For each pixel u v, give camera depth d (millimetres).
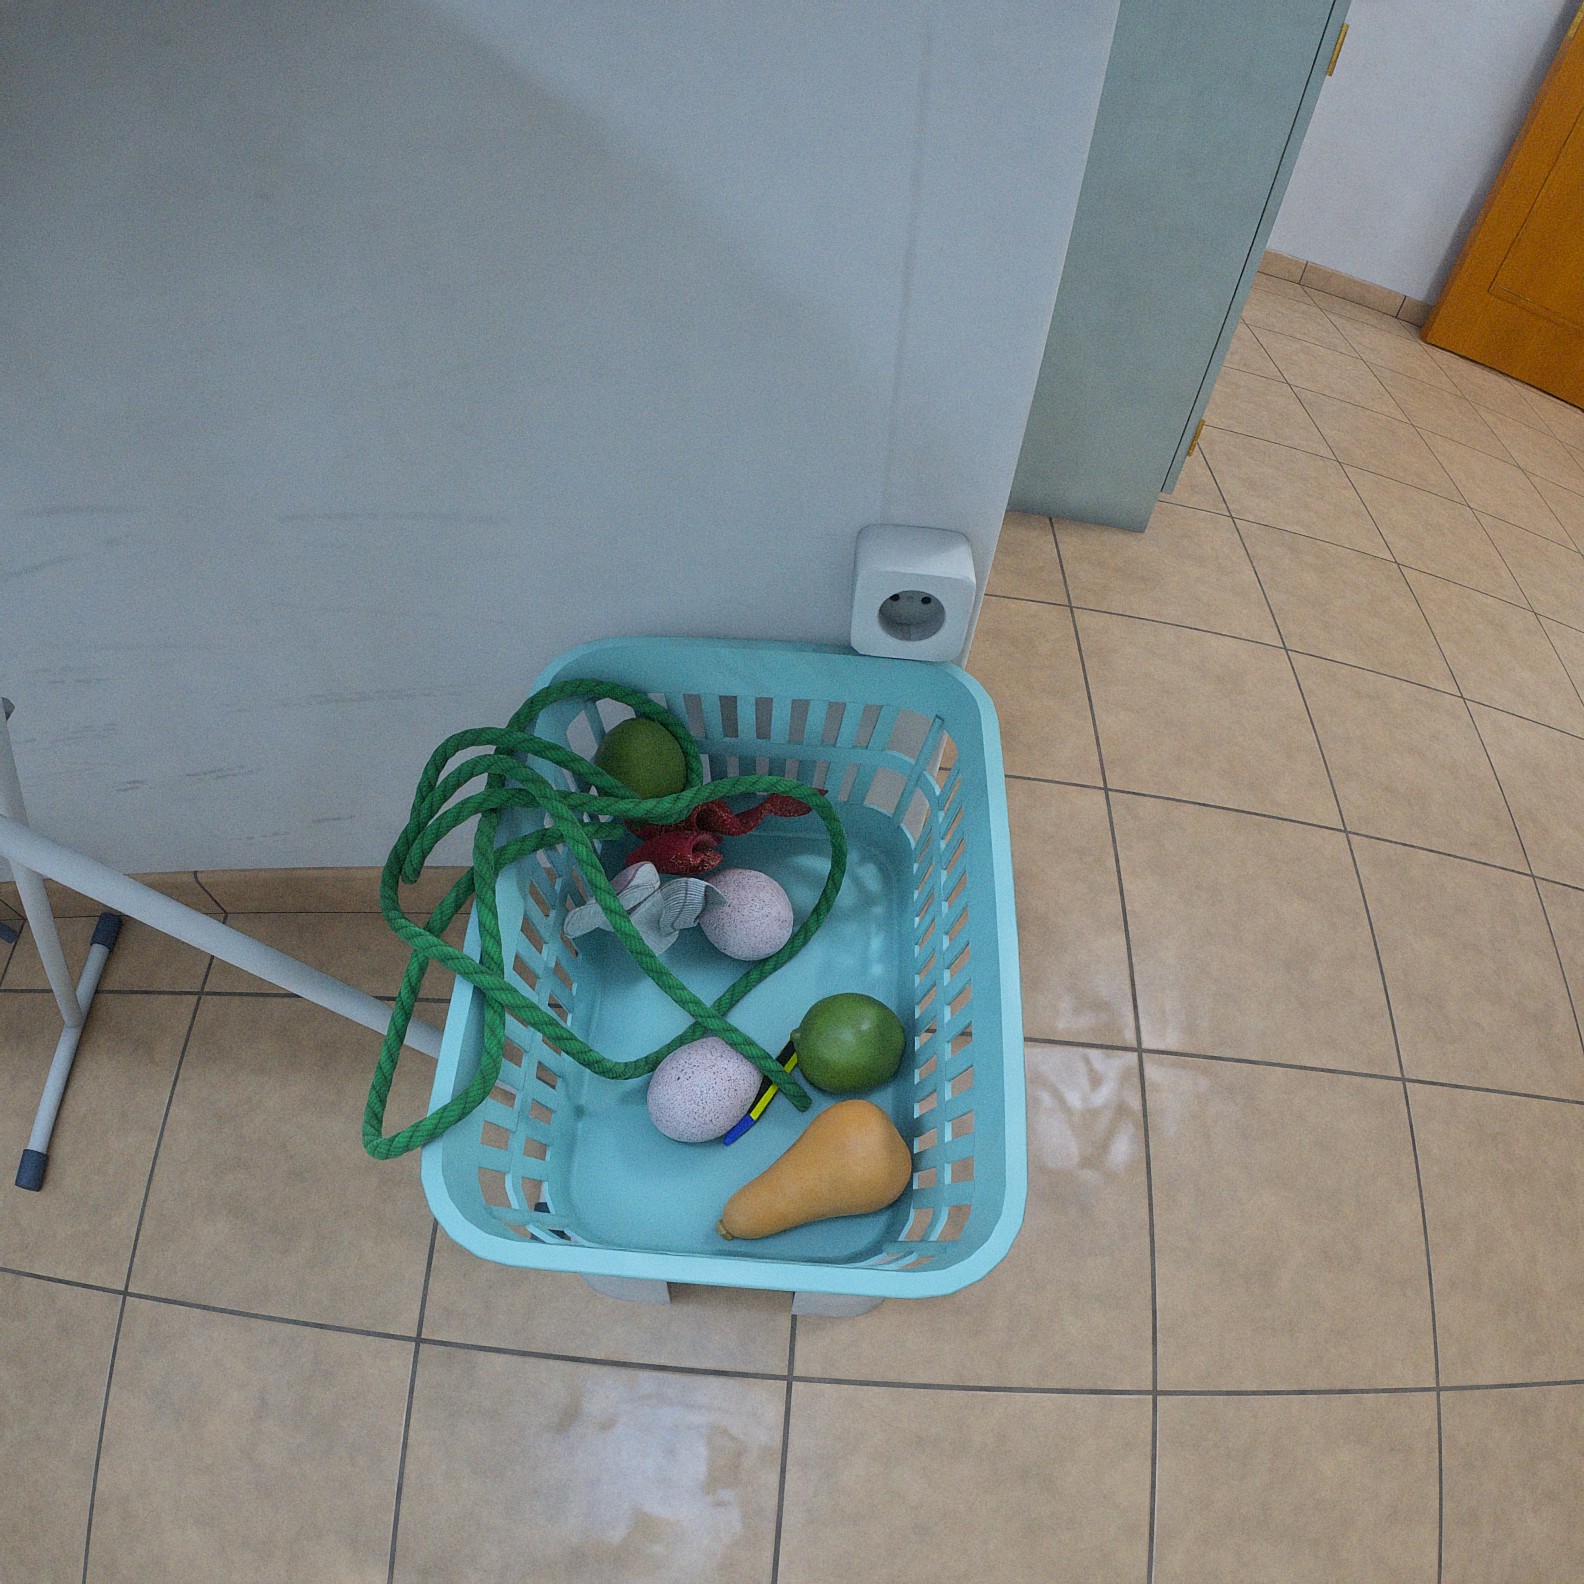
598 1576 686
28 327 288
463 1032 429
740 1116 539
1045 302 301
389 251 291
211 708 603
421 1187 795
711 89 224
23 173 209
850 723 551
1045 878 886
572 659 510
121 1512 698
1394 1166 778
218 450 389
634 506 442
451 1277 768
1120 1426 713
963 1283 386
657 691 541
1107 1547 680
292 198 257
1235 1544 674
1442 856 901
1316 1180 776
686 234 289
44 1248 781
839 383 360
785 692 535
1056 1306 748
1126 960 854
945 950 516
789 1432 721
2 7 136
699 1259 392
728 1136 559
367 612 519
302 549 465
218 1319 757
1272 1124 796
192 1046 848
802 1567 686
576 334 340
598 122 238
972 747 499
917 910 576
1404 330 1502
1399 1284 740
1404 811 923
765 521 447
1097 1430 713
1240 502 1130
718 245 294
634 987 603
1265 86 471
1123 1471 700
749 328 335
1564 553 1164
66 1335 752
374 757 666
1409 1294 737
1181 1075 814
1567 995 839
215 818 744
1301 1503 682
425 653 557
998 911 445
